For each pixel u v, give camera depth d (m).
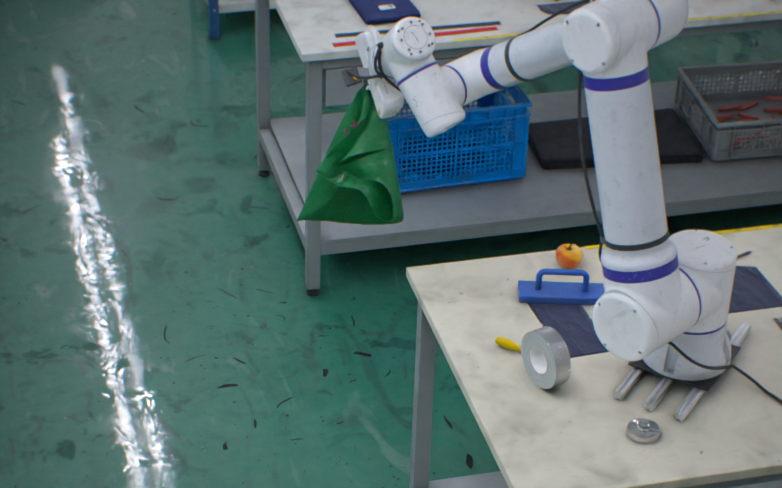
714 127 6.279
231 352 5.714
